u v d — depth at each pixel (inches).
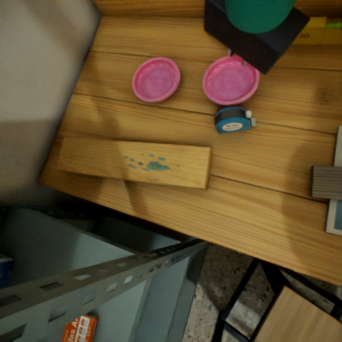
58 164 24.37
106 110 26.03
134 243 35.65
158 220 21.59
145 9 26.42
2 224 24.31
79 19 27.03
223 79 22.50
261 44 11.82
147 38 26.67
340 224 17.36
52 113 26.65
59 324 9.37
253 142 20.74
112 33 28.35
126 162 22.16
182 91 23.87
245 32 11.90
